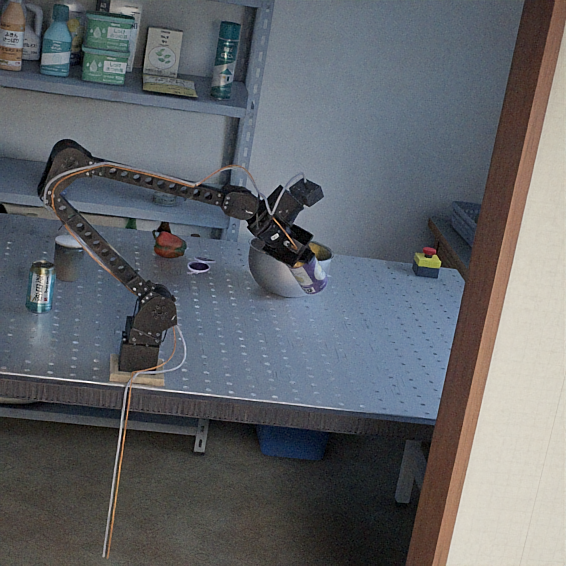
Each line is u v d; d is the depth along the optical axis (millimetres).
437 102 4999
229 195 3187
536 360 2129
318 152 5012
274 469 4851
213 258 4231
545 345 2122
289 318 3842
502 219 2063
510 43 4957
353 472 4927
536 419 2161
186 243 4161
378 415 3322
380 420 3304
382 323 3923
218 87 4534
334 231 5115
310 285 3372
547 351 2126
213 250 4304
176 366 3292
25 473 4541
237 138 4925
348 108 4972
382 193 5087
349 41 4895
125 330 3314
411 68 4949
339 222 5106
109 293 3804
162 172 4976
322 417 3289
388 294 4171
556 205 2051
